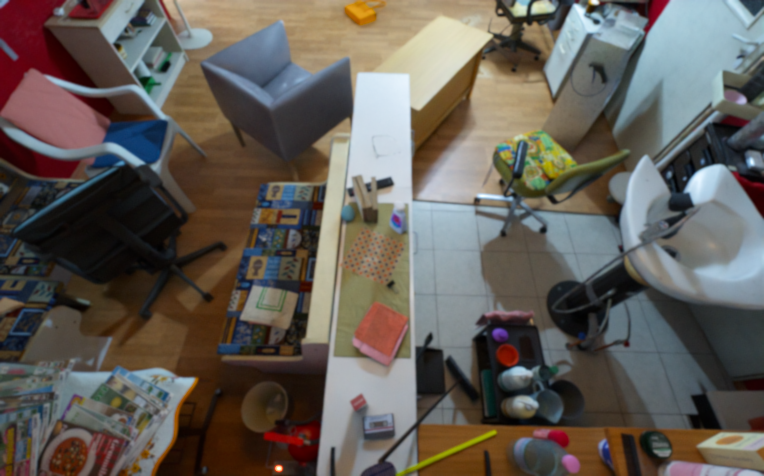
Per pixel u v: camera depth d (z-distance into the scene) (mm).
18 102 1750
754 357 1761
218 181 2532
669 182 1904
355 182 1392
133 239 1550
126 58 2614
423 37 2545
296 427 1380
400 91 1870
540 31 3637
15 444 1137
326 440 1035
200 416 1755
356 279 1302
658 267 1187
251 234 1790
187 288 2105
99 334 1955
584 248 2300
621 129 2743
